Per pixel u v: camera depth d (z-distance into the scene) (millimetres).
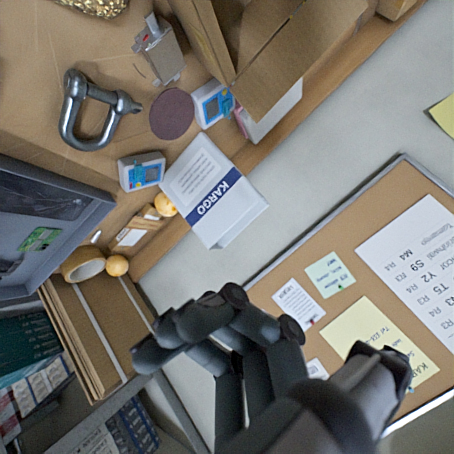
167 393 632
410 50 535
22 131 259
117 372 462
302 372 78
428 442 469
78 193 373
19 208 325
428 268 479
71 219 407
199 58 319
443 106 502
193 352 100
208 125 426
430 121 511
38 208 345
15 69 217
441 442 462
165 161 460
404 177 508
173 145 439
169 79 297
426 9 531
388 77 546
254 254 618
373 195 525
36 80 233
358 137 557
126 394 545
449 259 469
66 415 789
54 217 379
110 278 635
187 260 683
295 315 559
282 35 298
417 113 521
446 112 500
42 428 821
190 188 463
